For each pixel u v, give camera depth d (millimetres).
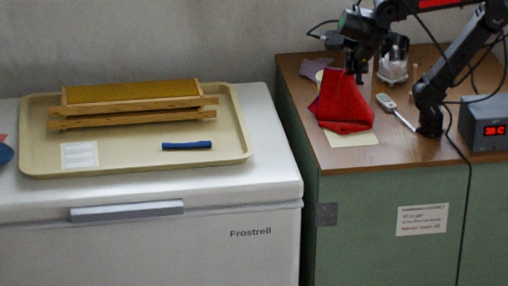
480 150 2812
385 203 2874
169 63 3248
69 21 3134
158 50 3221
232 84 3168
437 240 2961
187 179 2753
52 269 2768
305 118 2953
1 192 2700
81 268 2780
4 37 3129
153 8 3154
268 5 3204
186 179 2753
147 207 2681
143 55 3222
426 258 2986
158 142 2892
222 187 2729
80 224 2714
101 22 3150
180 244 2790
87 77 3229
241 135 2900
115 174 2770
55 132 2930
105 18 3146
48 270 2768
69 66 3203
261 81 3325
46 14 3114
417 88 2831
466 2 2688
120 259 2785
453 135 2885
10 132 2936
